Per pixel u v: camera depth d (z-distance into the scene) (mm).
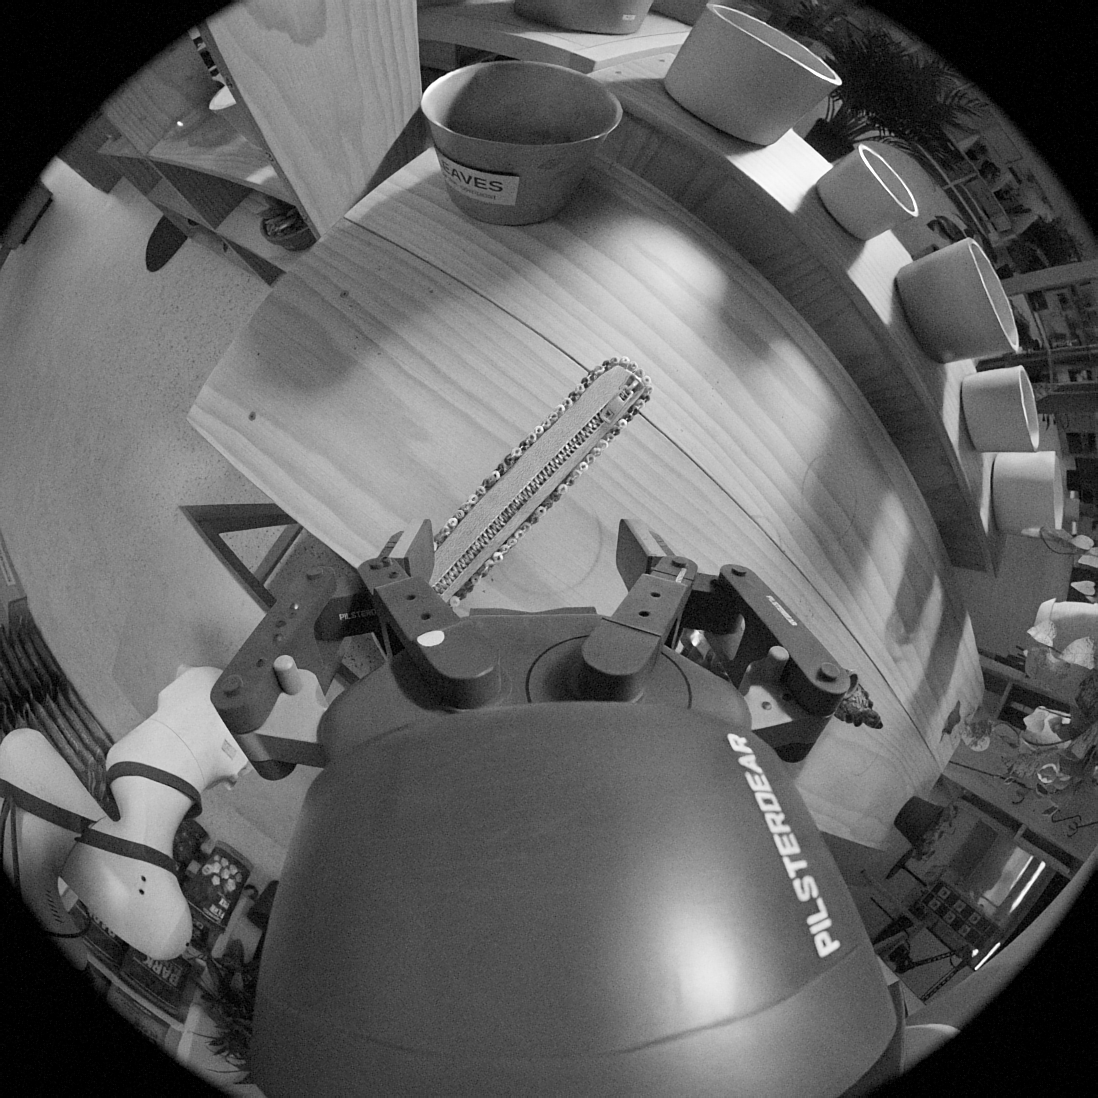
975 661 445
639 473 294
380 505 267
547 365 274
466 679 62
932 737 438
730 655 108
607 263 270
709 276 284
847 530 335
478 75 141
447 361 263
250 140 179
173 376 794
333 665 100
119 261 614
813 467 319
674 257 277
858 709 301
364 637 992
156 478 825
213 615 400
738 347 295
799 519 322
